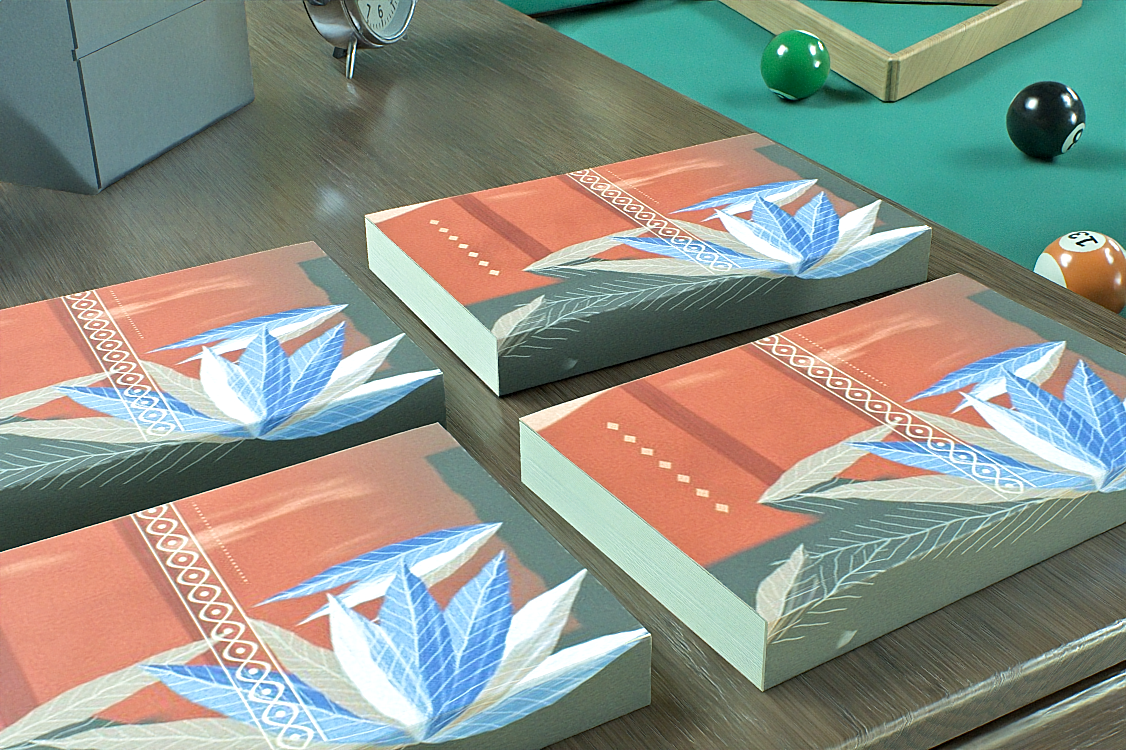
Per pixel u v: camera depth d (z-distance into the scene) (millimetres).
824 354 595
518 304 633
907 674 472
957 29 1177
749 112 1121
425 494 514
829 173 754
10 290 717
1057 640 485
